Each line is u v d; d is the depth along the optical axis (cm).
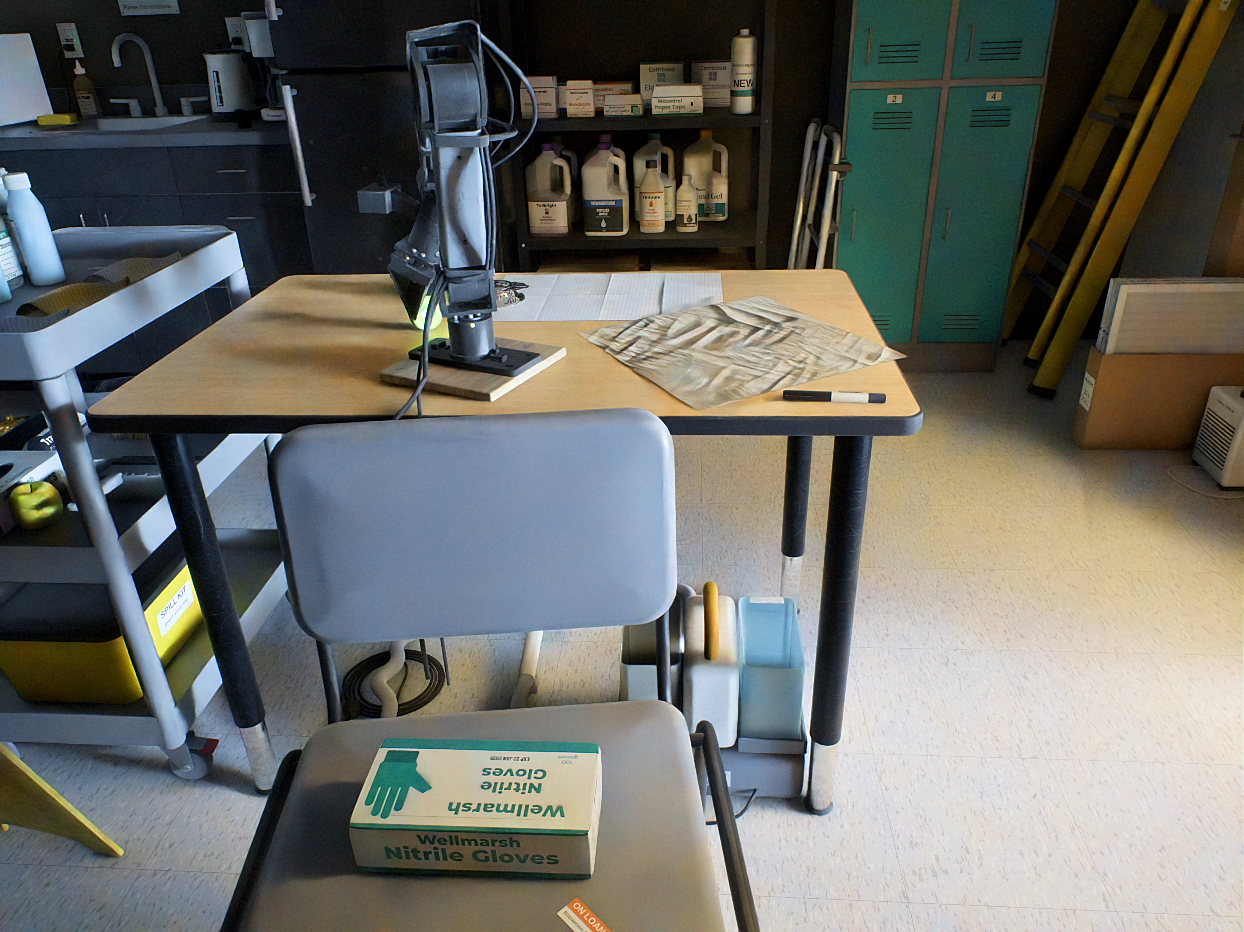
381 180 138.5
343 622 105.8
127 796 160.1
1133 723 168.4
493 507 101.8
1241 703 172.2
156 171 289.9
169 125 327.8
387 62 260.8
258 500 256.4
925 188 296.1
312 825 96.4
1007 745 164.5
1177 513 234.7
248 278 304.3
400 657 186.0
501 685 183.3
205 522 135.1
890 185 296.5
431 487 100.6
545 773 92.7
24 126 314.7
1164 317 250.6
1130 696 174.8
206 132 281.0
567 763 93.8
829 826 149.7
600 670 186.5
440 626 106.9
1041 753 162.5
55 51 332.6
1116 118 283.2
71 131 294.3
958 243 303.4
